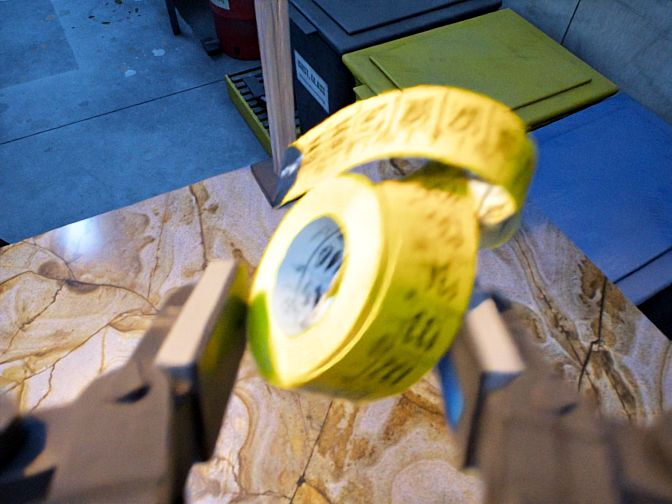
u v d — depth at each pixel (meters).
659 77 0.905
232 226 0.480
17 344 0.400
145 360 0.080
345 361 0.081
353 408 0.378
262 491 0.342
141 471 0.055
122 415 0.062
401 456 0.358
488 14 1.086
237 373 0.102
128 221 0.479
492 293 0.102
